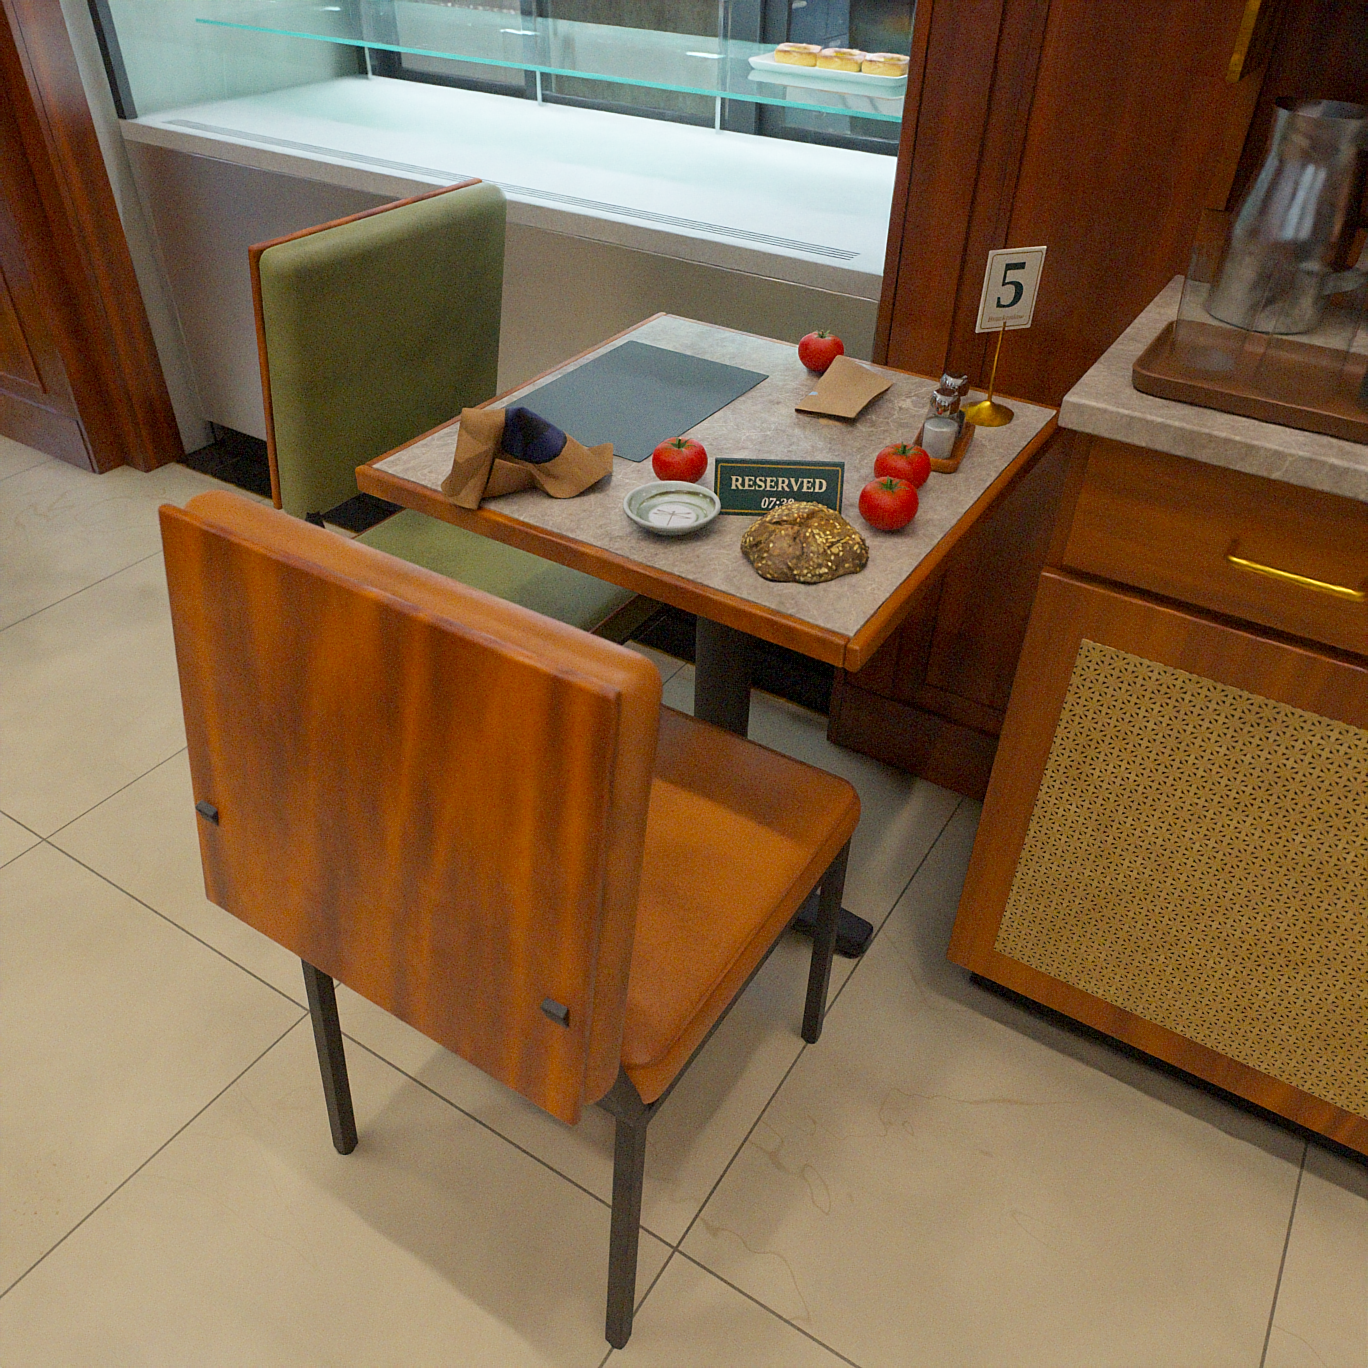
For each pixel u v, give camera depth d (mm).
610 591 1545
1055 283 1411
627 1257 1101
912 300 1512
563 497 1154
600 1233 1305
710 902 1098
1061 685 1196
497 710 737
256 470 2803
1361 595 951
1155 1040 1386
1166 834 1220
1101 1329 1232
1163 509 1039
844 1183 1359
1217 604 1058
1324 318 1195
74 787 1882
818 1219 1323
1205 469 1000
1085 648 1156
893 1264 1284
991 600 1698
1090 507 1076
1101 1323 1237
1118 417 999
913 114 1385
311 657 821
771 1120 1423
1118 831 1252
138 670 2142
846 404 1315
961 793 1909
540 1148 1387
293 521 843
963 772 1883
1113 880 1291
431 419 1729
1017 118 1331
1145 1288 1268
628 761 723
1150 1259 1294
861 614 996
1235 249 1139
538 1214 1321
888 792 1913
